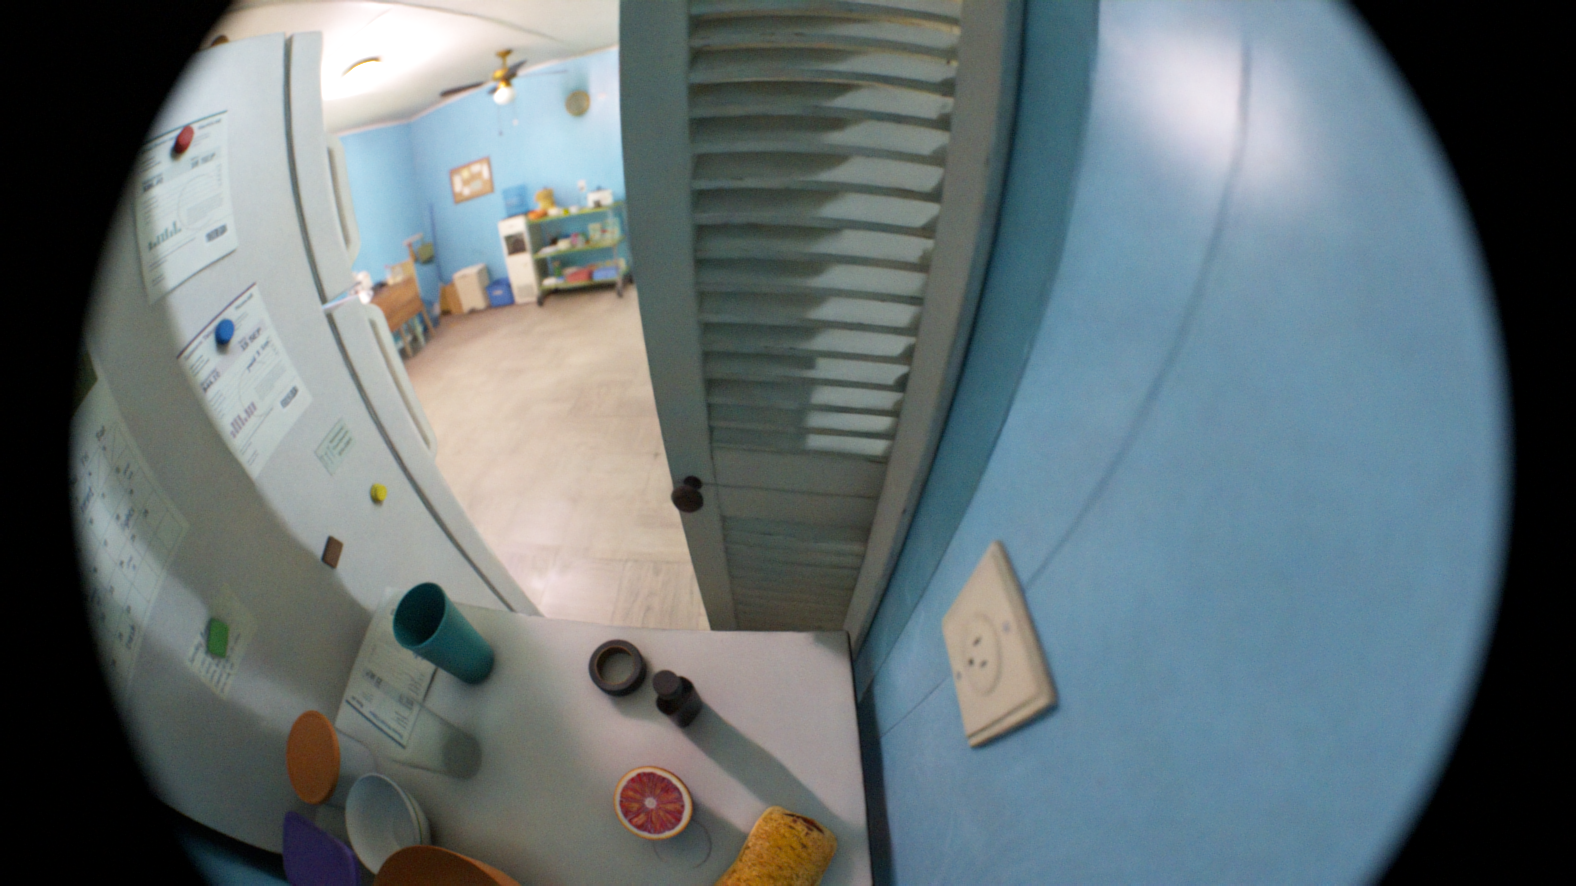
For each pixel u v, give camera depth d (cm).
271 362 22.6
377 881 9.8
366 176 189.6
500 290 345.4
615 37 199.9
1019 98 12.5
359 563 39.9
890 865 27.7
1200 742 5.6
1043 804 11.4
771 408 37.8
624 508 166.9
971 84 14.4
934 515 27.6
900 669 33.1
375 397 44.5
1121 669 9.6
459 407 220.4
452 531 65.3
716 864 26.1
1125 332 10.2
